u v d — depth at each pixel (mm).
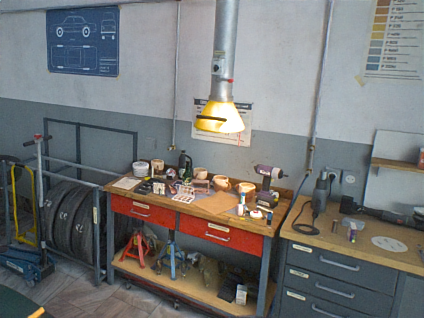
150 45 2923
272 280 2679
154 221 2583
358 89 2187
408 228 2030
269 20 2391
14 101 4004
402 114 2090
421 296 2207
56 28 3446
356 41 2147
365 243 1884
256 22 2439
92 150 3492
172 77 2867
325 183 2176
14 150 4169
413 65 2015
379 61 2099
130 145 3226
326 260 1896
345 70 2206
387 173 2160
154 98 2996
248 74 2533
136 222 3355
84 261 2988
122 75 3131
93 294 2864
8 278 3062
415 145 2060
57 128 3705
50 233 3089
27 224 3962
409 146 2076
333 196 2377
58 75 3556
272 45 2410
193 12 2671
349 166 2292
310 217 2161
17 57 3840
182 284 2641
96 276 2933
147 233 3018
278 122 2482
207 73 2699
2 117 4178
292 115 2423
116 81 3179
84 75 3370
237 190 2550
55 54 3518
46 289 2925
